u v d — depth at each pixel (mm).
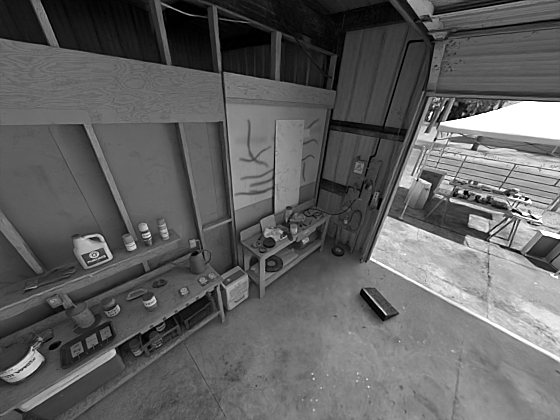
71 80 1204
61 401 1533
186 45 4297
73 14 3101
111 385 1745
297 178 3232
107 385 1743
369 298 2946
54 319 1610
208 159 2142
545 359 2478
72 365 1393
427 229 5026
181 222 2204
